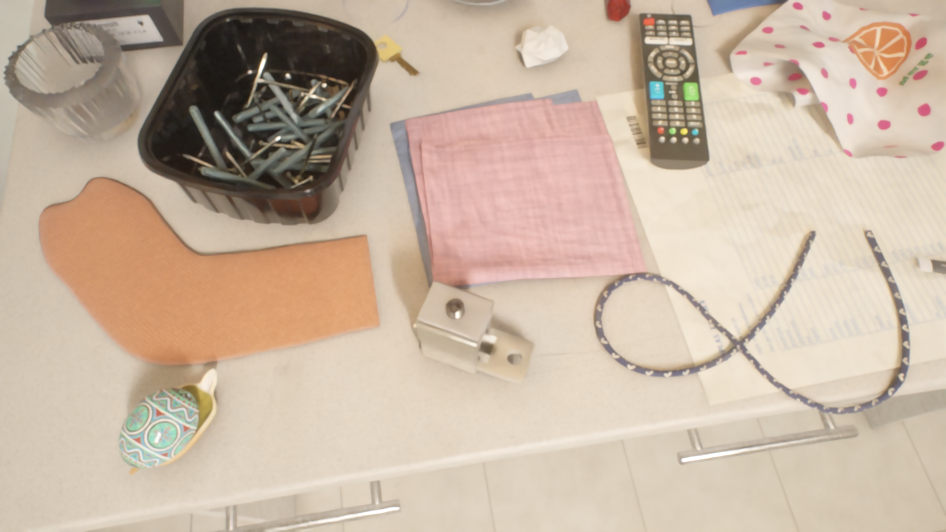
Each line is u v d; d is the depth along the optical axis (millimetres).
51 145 554
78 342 480
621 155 551
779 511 1276
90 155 550
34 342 479
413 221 524
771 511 1275
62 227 511
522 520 1266
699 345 479
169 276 492
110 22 565
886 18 571
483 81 586
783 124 565
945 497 1289
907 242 516
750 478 1301
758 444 567
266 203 480
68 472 440
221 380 467
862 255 511
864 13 588
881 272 505
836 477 1303
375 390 465
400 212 528
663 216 526
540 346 479
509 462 1312
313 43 552
